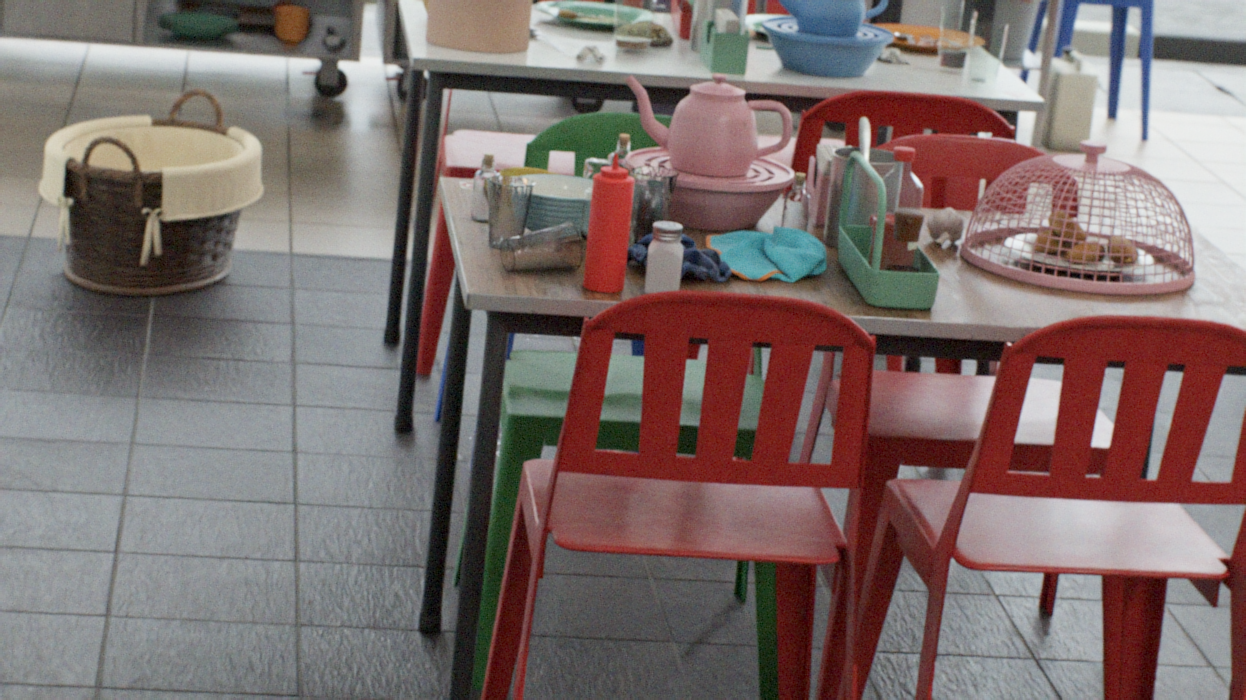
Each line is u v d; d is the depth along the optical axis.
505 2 5.889
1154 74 10.808
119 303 6.736
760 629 4.809
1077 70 9.270
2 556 5.162
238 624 4.960
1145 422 4.138
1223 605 5.478
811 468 4.118
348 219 7.669
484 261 4.346
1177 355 4.095
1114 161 4.641
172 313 6.697
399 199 6.533
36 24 8.862
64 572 5.116
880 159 4.658
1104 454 4.819
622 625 5.112
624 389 4.908
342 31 9.396
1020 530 4.402
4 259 7.005
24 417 5.900
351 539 5.399
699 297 3.977
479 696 4.760
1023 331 4.271
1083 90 9.278
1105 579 4.863
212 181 6.773
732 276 4.392
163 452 5.770
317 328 6.685
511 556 4.501
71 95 8.806
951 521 4.219
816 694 4.870
